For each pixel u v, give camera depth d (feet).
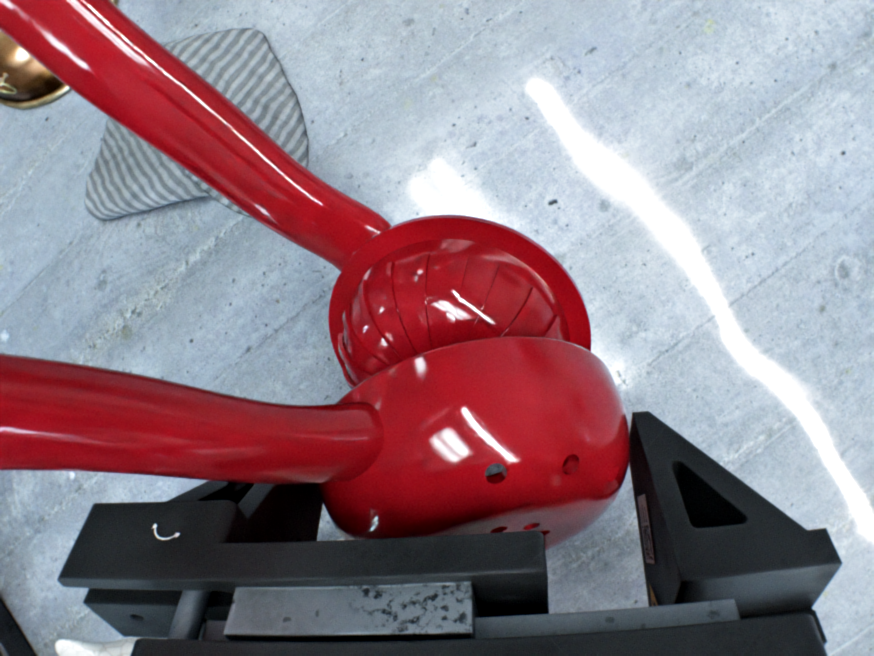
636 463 0.467
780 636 0.244
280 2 0.839
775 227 0.732
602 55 0.767
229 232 0.847
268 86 0.816
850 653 0.709
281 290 0.834
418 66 0.806
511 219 0.785
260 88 0.813
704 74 0.746
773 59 0.732
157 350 0.865
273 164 0.488
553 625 0.289
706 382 0.745
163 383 0.295
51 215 0.898
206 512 0.341
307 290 0.828
